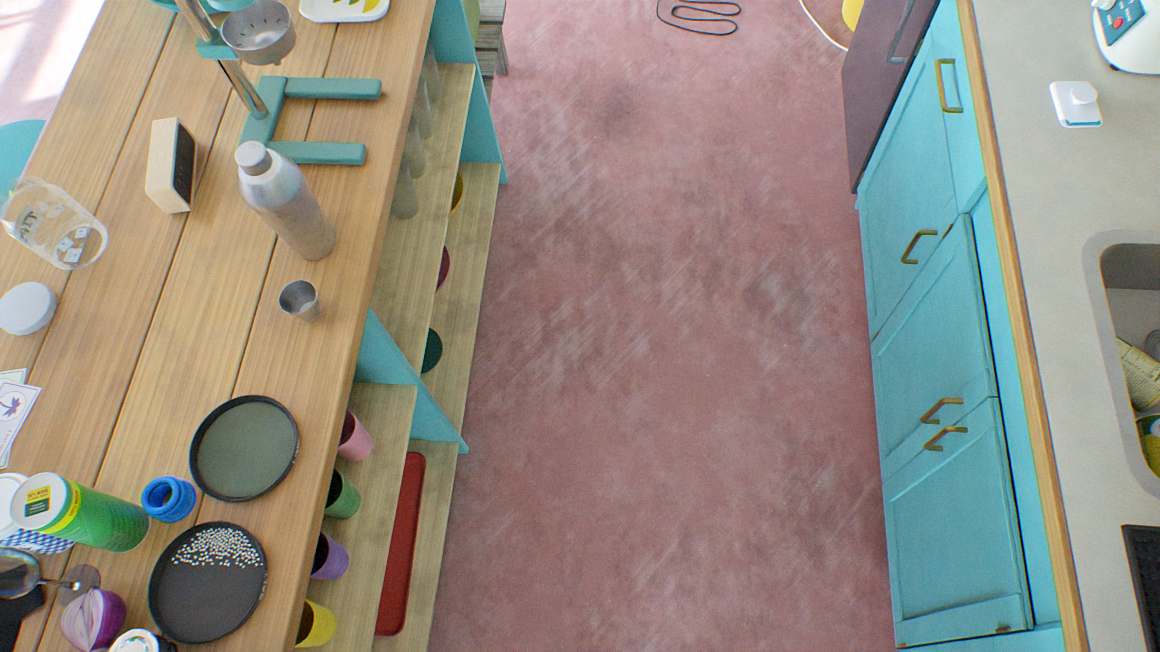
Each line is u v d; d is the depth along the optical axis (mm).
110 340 1202
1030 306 1149
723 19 2624
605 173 2392
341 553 1384
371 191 1291
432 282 1671
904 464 1689
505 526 1950
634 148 2425
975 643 1291
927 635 1507
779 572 1861
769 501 1934
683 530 1918
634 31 2635
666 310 2178
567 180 2390
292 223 1128
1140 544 994
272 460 1095
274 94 1362
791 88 2486
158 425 1136
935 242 1561
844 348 2095
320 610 1313
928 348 1596
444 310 2102
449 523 1962
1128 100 1295
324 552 1435
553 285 2236
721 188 2341
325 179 1308
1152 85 1305
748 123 2438
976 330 1344
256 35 1176
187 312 1215
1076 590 980
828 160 2359
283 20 1200
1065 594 986
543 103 2526
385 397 1564
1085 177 1237
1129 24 1257
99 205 1320
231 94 1405
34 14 2862
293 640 1022
